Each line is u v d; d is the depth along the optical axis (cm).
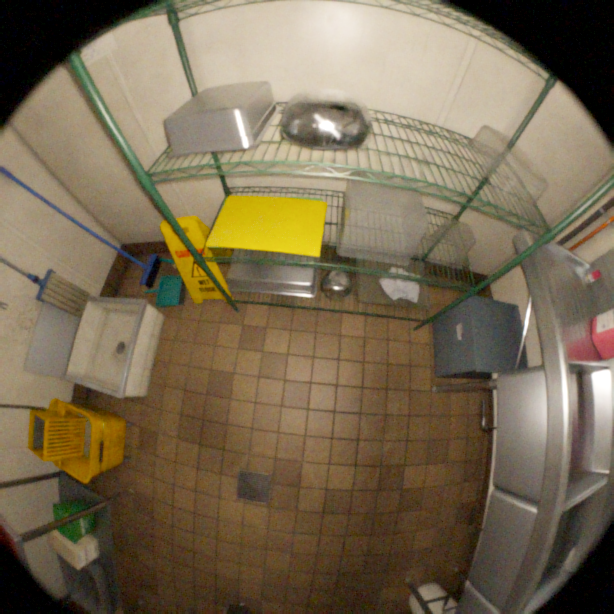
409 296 114.9
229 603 79.8
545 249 52.5
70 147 53.4
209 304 139.9
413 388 123.8
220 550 93.9
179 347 131.4
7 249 51.3
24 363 69.6
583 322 43.9
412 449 112.9
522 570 24.0
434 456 111.0
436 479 106.5
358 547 95.3
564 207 56.6
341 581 87.4
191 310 138.8
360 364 128.4
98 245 117.3
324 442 115.5
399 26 22.7
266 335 133.7
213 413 119.9
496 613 22.6
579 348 41.1
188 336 133.6
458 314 106.3
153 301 141.3
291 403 122.1
